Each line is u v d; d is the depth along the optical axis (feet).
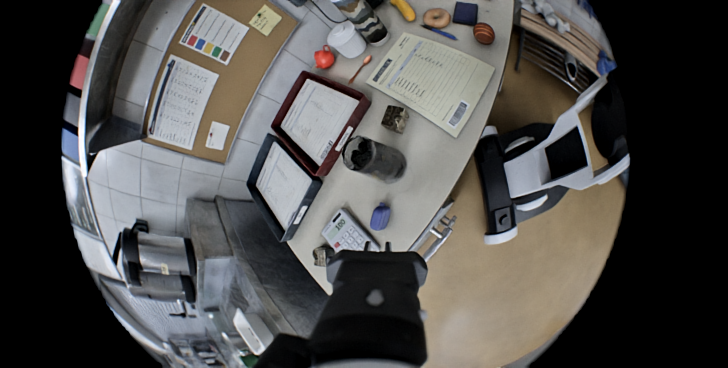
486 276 2.197
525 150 1.052
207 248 1.482
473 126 1.105
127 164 1.092
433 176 1.212
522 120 2.465
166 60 1.106
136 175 1.238
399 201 1.314
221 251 1.593
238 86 1.896
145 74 0.988
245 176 2.591
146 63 0.940
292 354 0.194
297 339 0.242
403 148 1.392
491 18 1.055
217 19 1.296
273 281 1.611
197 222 1.691
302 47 2.244
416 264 0.562
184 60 1.271
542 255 1.538
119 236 0.631
